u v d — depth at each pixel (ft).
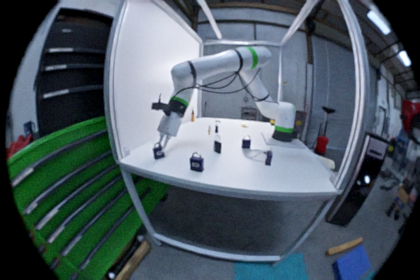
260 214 3.911
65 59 0.670
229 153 2.066
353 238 1.640
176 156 1.894
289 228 3.141
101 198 1.570
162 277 1.677
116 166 1.934
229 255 2.032
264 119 9.851
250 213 3.992
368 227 1.534
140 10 1.228
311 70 8.422
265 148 2.303
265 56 1.758
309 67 8.380
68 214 0.784
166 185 4.067
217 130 3.138
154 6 1.467
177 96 1.820
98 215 1.355
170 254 2.400
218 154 2.020
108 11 1.718
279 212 3.893
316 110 9.366
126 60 1.491
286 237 2.835
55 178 0.708
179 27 2.627
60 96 0.820
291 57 8.827
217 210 4.160
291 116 2.376
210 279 1.813
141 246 2.182
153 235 2.333
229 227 3.457
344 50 6.217
